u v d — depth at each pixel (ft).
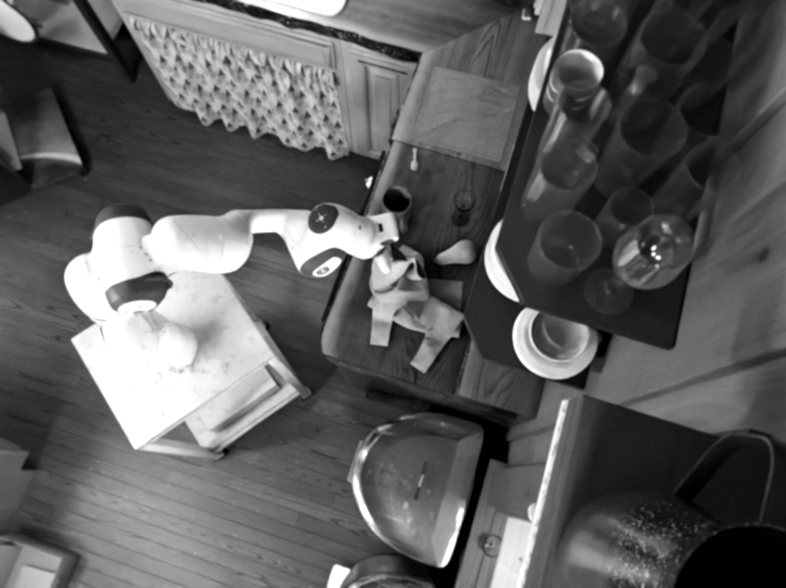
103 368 5.854
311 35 7.075
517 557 5.043
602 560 1.569
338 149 9.287
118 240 3.782
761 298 2.213
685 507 1.545
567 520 1.882
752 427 2.130
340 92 7.974
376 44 6.758
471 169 6.293
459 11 6.816
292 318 9.067
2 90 10.189
